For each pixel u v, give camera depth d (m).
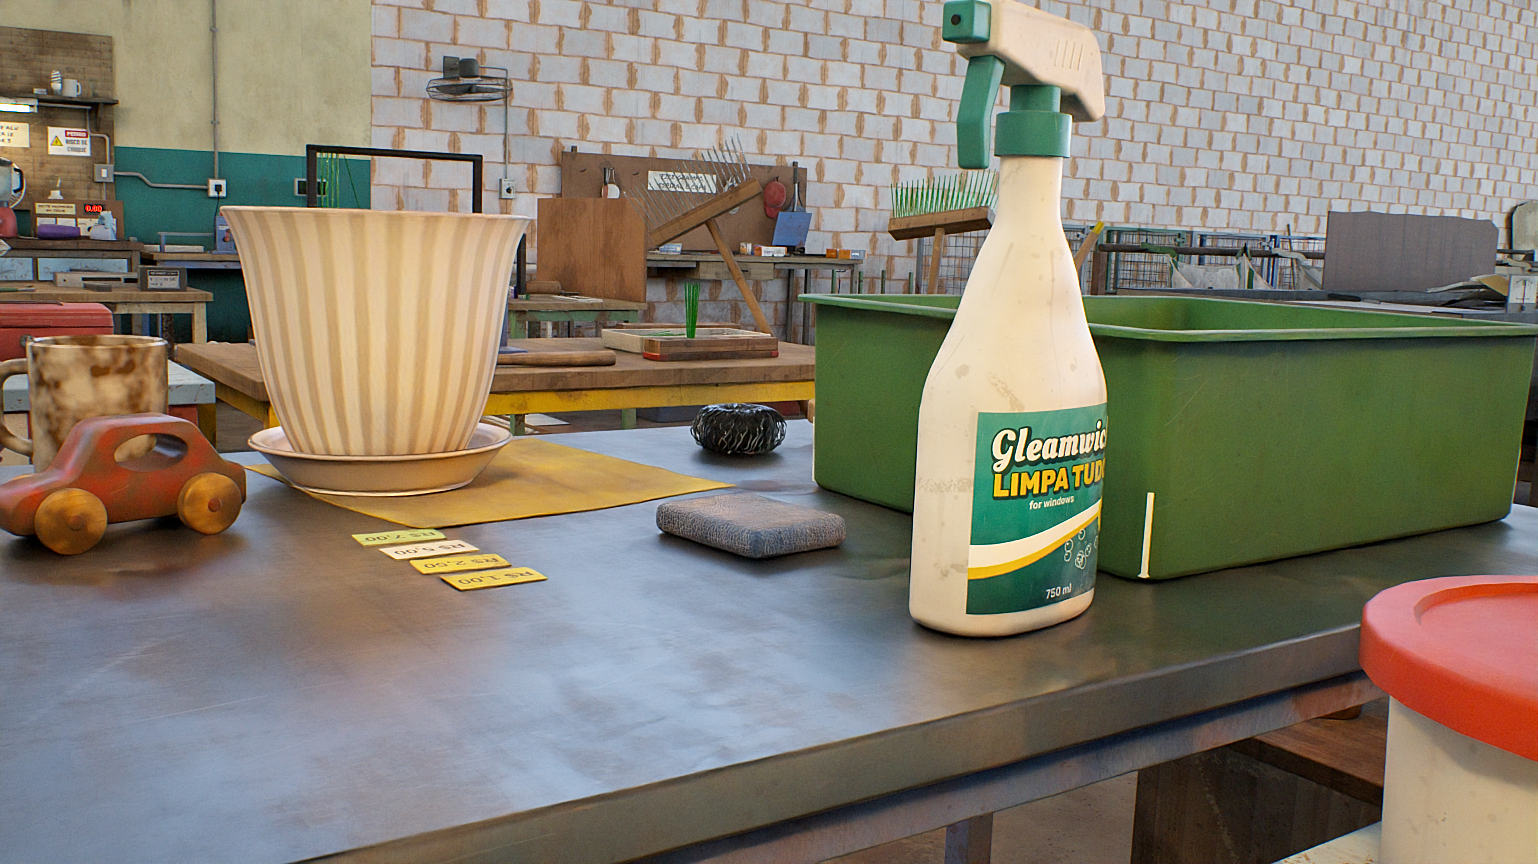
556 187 8.601
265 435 0.872
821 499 0.879
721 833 0.437
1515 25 14.690
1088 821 2.406
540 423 5.304
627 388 2.316
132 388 0.800
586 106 8.638
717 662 0.541
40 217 6.693
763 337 2.594
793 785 0.451
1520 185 15.199
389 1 7.844
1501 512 0.878
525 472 0.932
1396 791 0.355
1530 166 15.268
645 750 0.447
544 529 0.763
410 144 8.035
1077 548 0.608
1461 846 0.325
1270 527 0.736
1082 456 0.601
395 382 0.805
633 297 4.949
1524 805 0.309
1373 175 13.553
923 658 0.556
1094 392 0.605
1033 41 0.565
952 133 10.373
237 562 0.666
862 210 9.992
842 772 0.462
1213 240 12.284
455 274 0.807
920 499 0.588
